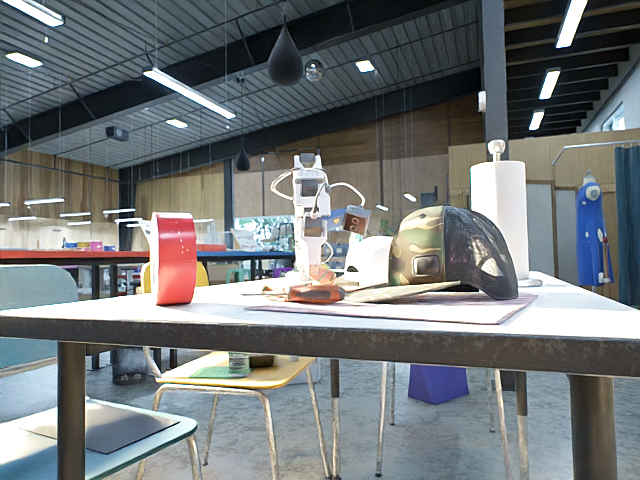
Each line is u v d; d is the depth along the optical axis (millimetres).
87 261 2579
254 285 1021
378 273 1019
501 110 2676
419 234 602
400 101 15848
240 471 1669
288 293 576
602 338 331
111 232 19566
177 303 620
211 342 446
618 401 2359
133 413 1015
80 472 592
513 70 7220
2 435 908
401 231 628
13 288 1033
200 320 460
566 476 1584
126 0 9100
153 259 659
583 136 6136
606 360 328
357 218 747
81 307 612
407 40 12400
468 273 564
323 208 743
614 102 7517
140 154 18616
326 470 1603
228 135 17884
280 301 612
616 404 2314
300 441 1929
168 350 3913
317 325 411
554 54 6465
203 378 1310
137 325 479
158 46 10986
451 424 2087
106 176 19408
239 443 1921
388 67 13998
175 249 576
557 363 339
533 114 8889
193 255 585
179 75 11913
